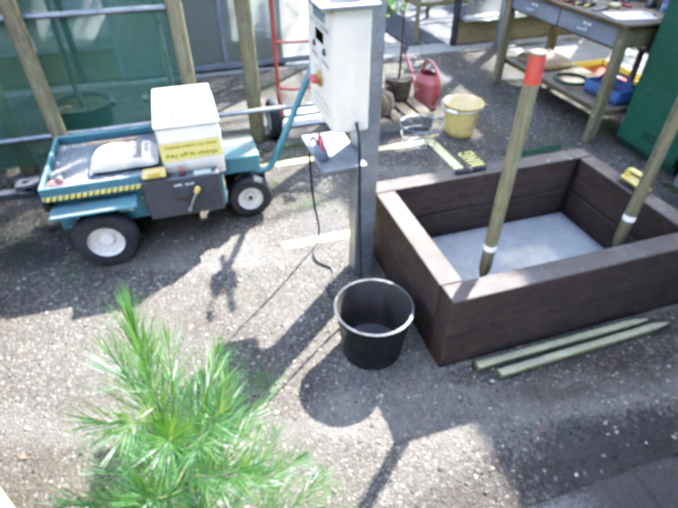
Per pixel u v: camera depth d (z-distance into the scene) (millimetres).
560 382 1982
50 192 2289
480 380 1991
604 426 1827
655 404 1900
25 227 2837
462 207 2613
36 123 3053
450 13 6795
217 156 2475
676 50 3038
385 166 3391
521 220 2807
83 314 2289
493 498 1622
